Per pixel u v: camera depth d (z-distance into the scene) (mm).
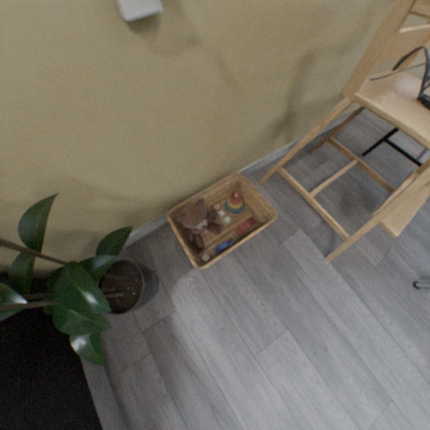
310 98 658
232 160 732
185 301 653
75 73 221
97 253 417
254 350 563
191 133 477
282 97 559
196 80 350
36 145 262
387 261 669
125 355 567
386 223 430
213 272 700
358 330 563
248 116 550
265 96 511
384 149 980
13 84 186
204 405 491
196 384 521
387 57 295
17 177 279
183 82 338
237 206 738
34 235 250
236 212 773
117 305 500
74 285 267
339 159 946
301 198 835
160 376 535
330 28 403
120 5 175
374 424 426
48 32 169
